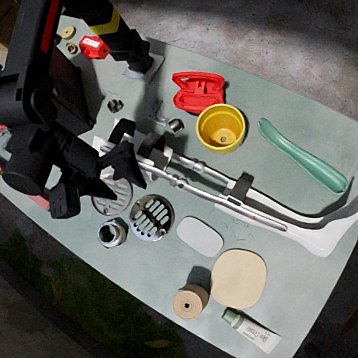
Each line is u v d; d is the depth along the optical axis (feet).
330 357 3.837
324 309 4.049
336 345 3.865
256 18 5.409
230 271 2.092
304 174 2.165
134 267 2.277
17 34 1.149
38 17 1.134
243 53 5.281
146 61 2.484
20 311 4.084
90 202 2.478
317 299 1.943
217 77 2.143
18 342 3.334
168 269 2.221
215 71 2.510
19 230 5.449
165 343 4.410
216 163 2.327
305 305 1.953
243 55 5.272
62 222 2.494
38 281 5.102
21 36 1.141
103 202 2.452
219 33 5.489
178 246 2.245
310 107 2.267
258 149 2.282
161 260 2.247
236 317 1.968
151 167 2.082
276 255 2.081
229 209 2.015
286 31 5.212
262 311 2.010
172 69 2.603
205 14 5.670
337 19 5.056
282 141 2.226
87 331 4.723
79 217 2.469
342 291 4.049
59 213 1.341
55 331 4.169
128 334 4.564
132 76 2.608
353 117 4.597
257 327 1.941
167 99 2.542
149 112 2.529
